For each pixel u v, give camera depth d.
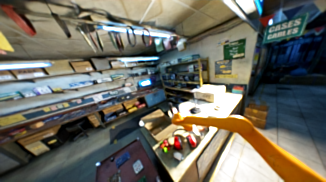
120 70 2.731
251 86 2.603
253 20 0.872
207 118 0.403
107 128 2.132
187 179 0.617
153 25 1.114
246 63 1.351
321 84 2.567
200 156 0.685
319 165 0.900
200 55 1.880
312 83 2.676
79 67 1.906
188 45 2.003
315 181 0.200
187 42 1.964
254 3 0.550
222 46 1.500
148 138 0.785
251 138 0.322
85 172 1.191
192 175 0.666
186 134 0.763
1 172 1.343
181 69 2.512
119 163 0.705
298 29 0.929
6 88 1.580
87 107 2.200
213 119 0.381
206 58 1.806
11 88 1.611
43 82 1.830
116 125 2.200
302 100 2.029
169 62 2.298
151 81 3.528
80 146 1.681
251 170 0.944
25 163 1.466
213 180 0.912
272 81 3.327
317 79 2.607
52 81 1.904
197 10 0.938
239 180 0.882
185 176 0.586
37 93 1.667
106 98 2.598
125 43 1.606
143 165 0.664
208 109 1.078
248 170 0.948
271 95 2.483
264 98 2.380
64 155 1.529
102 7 0.703
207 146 0.756
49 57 1.722
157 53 3.107
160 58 3.095
